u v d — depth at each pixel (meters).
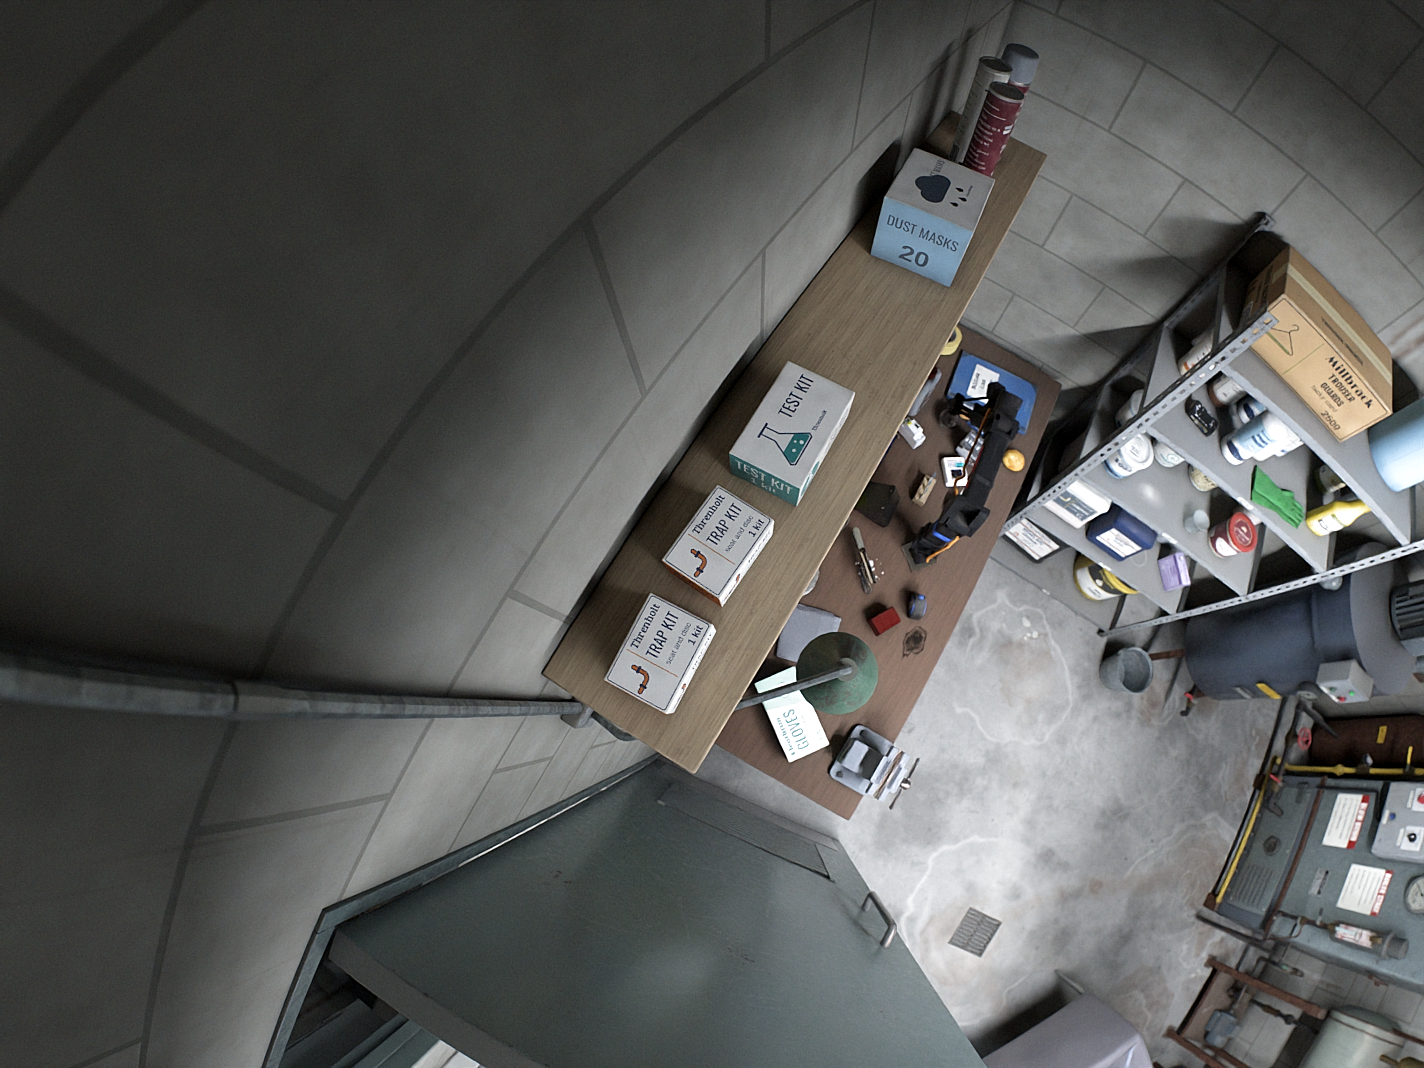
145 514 0.144
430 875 0.591
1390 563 1.180
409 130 0.164
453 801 0.577
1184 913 2.155
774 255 0.592
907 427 1.668
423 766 0.473
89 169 0.063
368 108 0.141
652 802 1.590
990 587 2.539
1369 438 0.902
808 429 0.644
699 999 0.633
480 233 0.236
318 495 0.233
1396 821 1.245
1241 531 1.429
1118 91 0.834
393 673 0.366
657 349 0.485
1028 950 2.159
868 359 0.733
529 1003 0.472
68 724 0.126
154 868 0.188
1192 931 2.128
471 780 0.600
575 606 0.642
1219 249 1.011
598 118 0.250
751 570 0.669
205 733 0.212
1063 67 0.860
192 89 0.078
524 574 0.487
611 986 0.579
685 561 0.615
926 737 2.394
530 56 0.185
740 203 0.451
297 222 0.147
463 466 0.333
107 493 0.123
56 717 0.119
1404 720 1.643
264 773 0.268
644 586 0.666
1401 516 0.860
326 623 0.278
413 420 0.271
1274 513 1.194
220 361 0.149
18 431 0.079
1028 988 2.114
